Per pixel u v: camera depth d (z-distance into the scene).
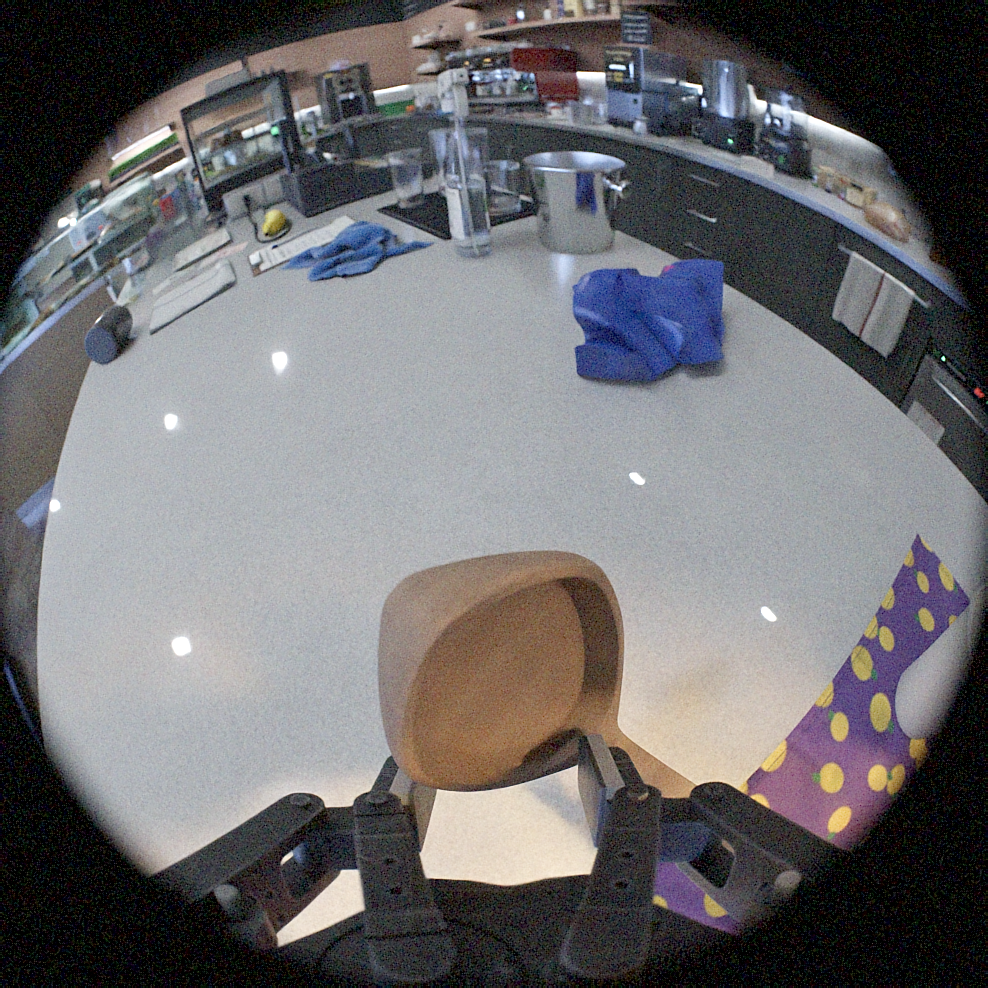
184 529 0.353
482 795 0.216
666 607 0.276
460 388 0.427
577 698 0.143
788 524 0.301
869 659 0.221
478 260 0.609
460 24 2.302
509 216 0.719
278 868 0.065
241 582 0.315
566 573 0.107
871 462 0.326
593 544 0.312
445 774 0.110
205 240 0.998
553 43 1.876
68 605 0.305
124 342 0.644
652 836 0.066
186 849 0.181
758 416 0.374
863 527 0.287
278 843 0.068
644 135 1.403
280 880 0.064
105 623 0.293
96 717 0.236
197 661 0.274
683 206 1.458
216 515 0.359
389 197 0.915
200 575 0.321
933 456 0.319
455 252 0.637
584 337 0.464
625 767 0.113
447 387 0.430
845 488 0.313
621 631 0.131
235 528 0.348
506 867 0.187
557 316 0.494
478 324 0.495
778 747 0.204
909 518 0.282
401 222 0.768
